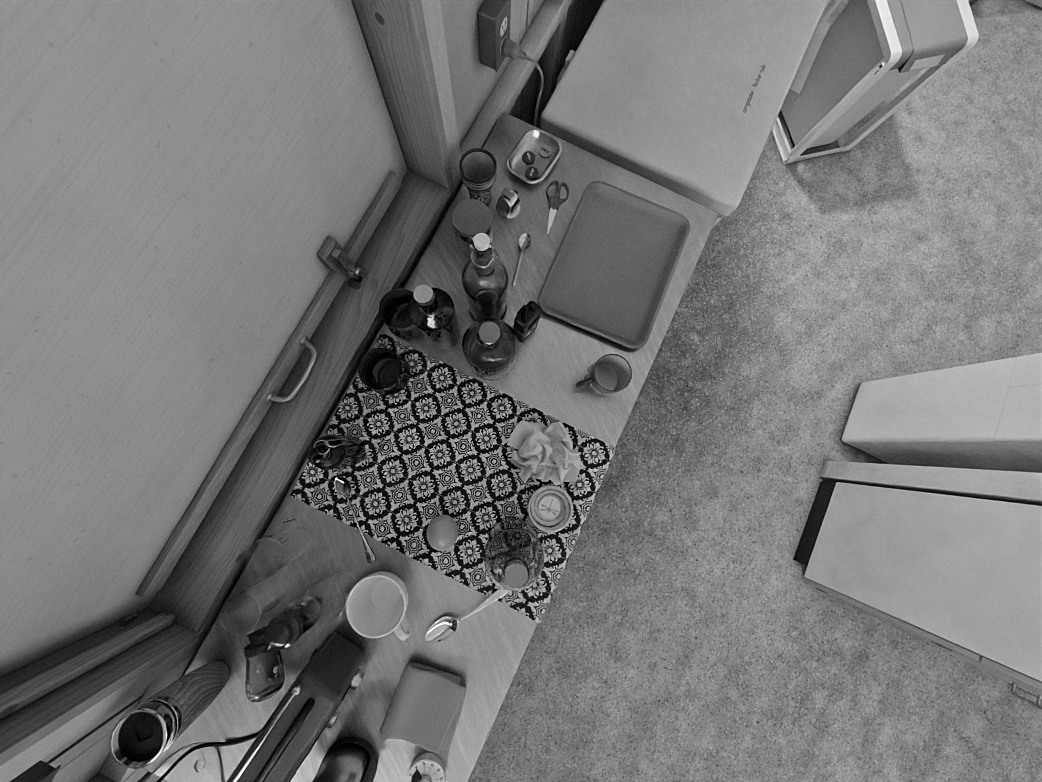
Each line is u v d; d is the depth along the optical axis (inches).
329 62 22.40
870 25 61.42
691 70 42.18
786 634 66.44
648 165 40.53
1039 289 77.68
